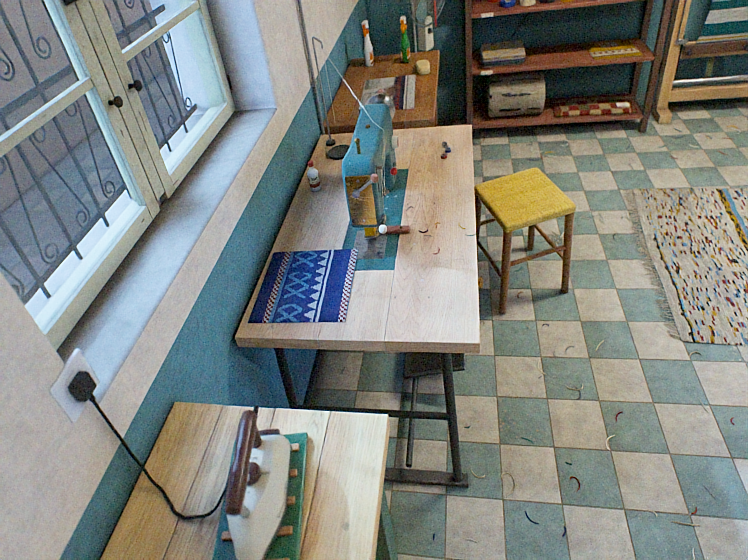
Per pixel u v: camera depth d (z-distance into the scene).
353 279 1.508
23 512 0.748
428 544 1.648
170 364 1.133
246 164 1.555
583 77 3.544
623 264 2.461
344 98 2.558
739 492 1.612
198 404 1.120
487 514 1.689
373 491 0.910
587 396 1.958
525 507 1.686
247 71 1.762
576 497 1.683
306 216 1.801
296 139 2.015
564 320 2.260
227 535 0.868
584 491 1.693
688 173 2.931
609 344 2.123
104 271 1.155
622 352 2.083
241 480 0.793
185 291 1.199
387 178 1.801
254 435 0.867
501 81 3.390
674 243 2.502
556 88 3.622
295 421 1.048
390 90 2.528
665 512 1.605
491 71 3.276
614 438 1.814
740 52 3.161
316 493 0.924
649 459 1.737
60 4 1.030
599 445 1.804
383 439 0.985
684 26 3.107
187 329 1.206
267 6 1.724
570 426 1.876
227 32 1.691
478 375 2.114
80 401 0.848
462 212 1.673
